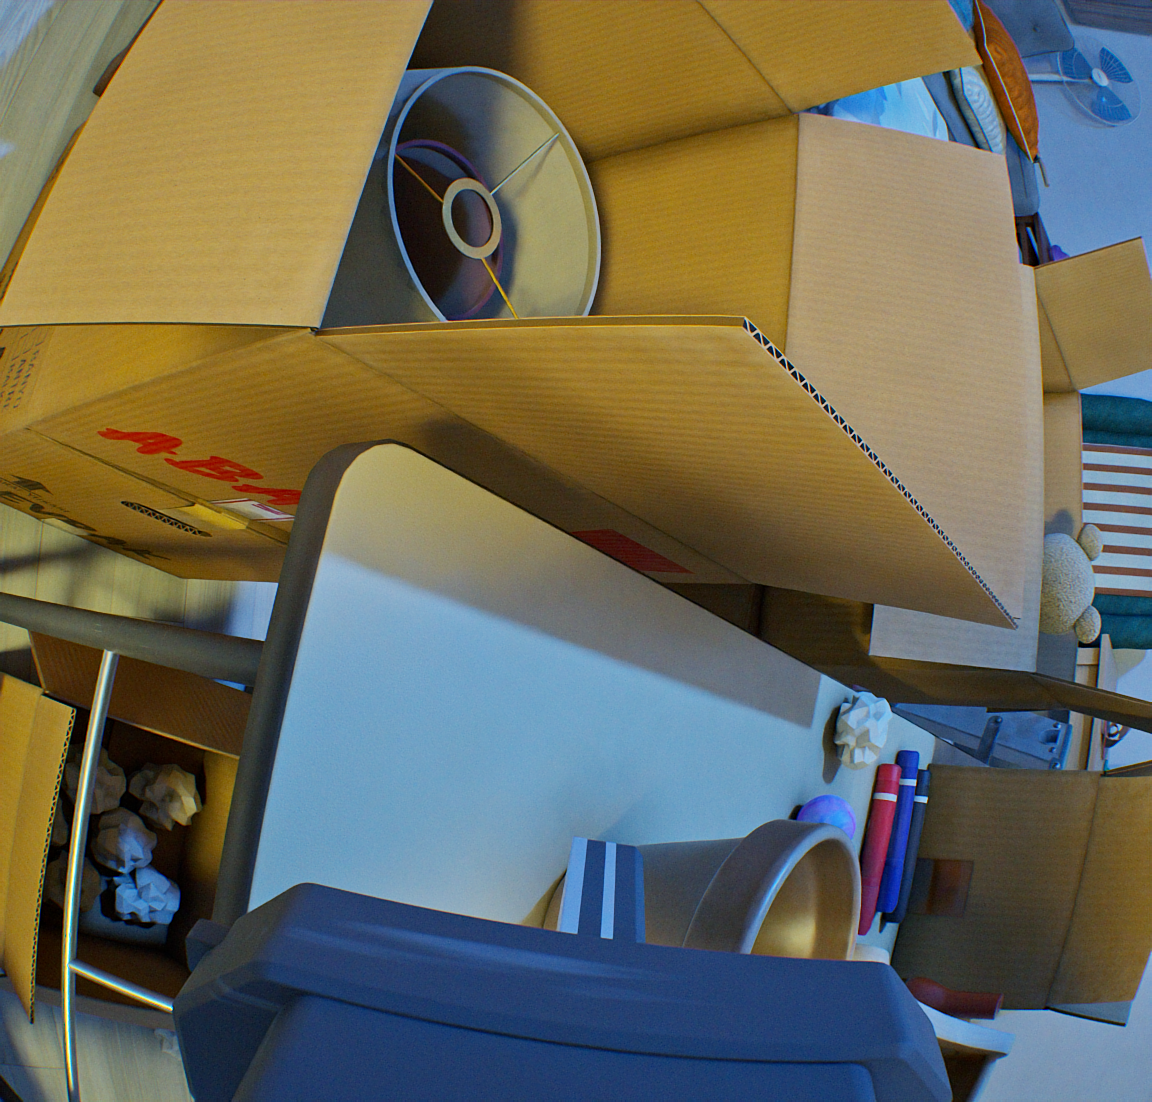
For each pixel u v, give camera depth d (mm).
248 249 366
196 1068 122
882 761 664
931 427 634
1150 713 689
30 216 830
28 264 392
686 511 473
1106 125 2855
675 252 747
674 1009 120
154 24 431
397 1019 114
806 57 647
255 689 283
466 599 333
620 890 175
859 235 676
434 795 320
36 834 570
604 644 395
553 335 286
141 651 473
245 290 361
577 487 491
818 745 568
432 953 126
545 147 679
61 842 848
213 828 984
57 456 618
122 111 410
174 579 1024
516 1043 112
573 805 379
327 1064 102
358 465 296
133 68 420
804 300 669
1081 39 2727
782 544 482
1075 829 656
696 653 452
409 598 313
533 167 706
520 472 482
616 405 335
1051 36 2317
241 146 383
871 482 332
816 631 856
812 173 695
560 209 708
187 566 934
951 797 736
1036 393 772
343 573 291
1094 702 766
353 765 293
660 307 741
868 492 345
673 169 777
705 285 720
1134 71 2702
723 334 248
